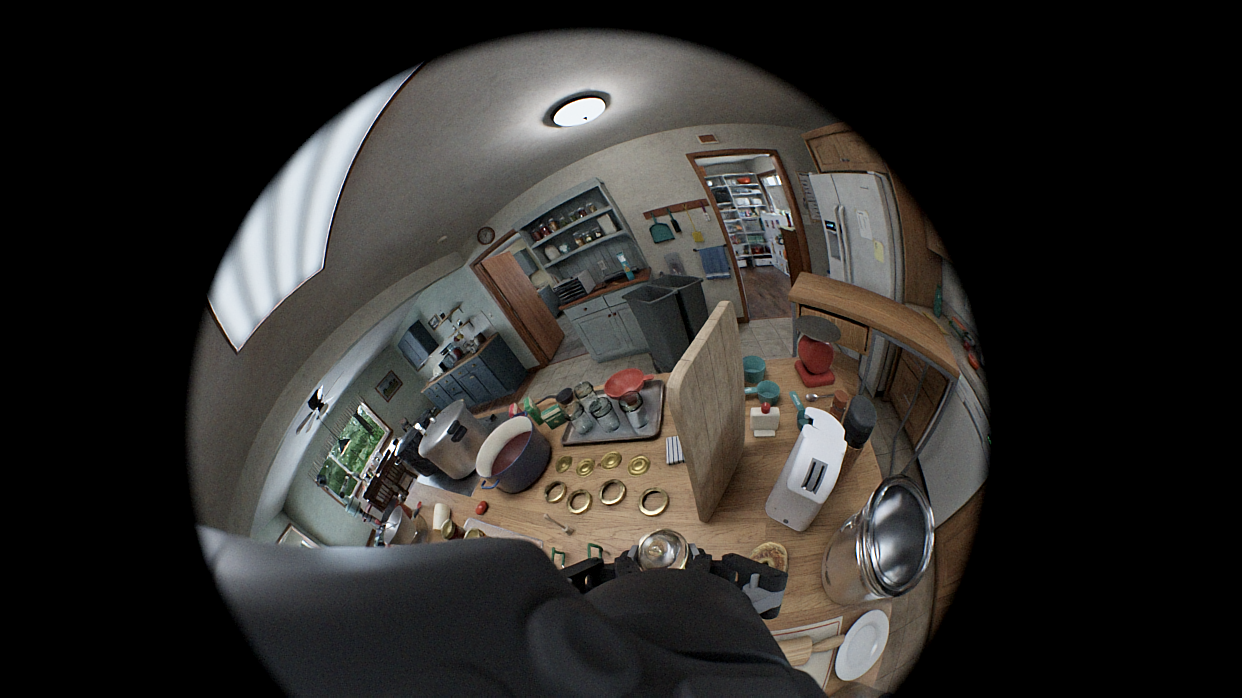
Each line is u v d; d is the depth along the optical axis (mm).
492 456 895
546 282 5385
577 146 886
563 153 961
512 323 3224
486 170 783
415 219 852
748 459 482
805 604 209
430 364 4516
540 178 1381
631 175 1280
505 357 3566
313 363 972
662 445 641
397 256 1164
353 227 392
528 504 732
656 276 2198
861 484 253
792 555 293
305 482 2158
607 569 140
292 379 767
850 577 128
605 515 585
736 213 2496
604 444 749
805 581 240
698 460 290
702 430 273
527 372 3980
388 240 823
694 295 1493
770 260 2871
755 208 2128
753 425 503
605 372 2820
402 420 3804
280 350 428
